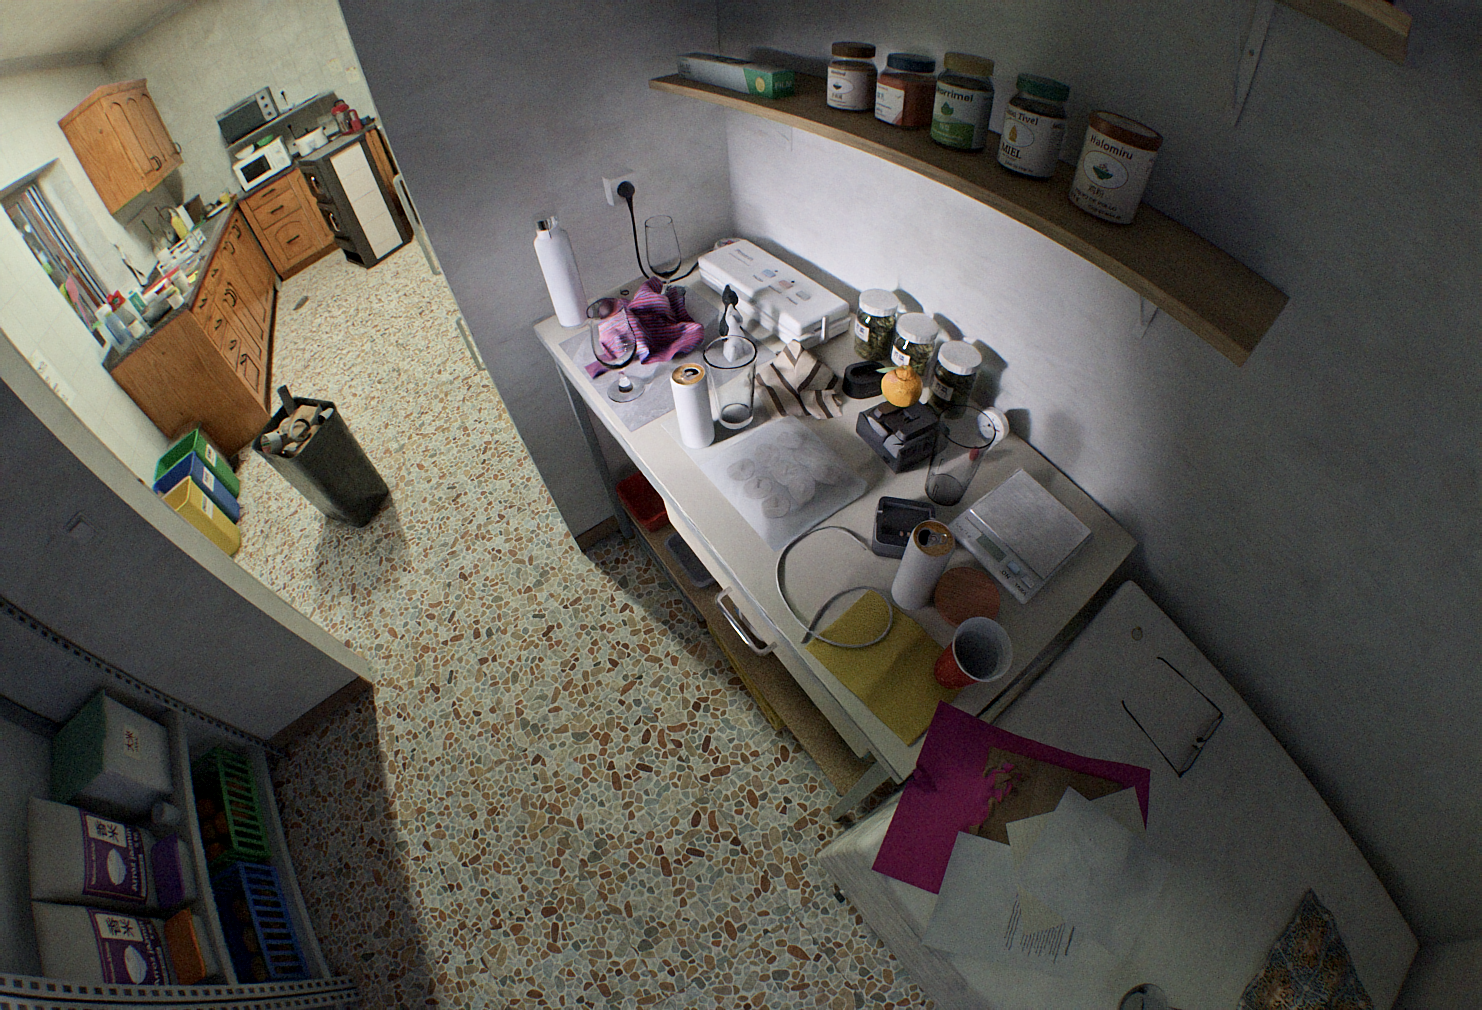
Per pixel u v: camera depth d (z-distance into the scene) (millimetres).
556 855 1379
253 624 1197
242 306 2529
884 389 865
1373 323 333
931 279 915
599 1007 1152
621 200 1077
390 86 656
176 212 2338
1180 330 571
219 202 2945
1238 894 506
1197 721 650
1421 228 232
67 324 1296
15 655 645
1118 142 392
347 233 3130
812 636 758
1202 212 455
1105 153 410
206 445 2014
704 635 1720
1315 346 412
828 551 828
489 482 2111
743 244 1191
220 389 2141
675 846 1389
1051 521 809
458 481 2127
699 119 1057
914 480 890
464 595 1839
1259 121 329
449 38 652
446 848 1383
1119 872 552
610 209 1114
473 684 1662
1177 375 609
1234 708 650
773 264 1133
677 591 1789
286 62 2571
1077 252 452
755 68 690
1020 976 510
